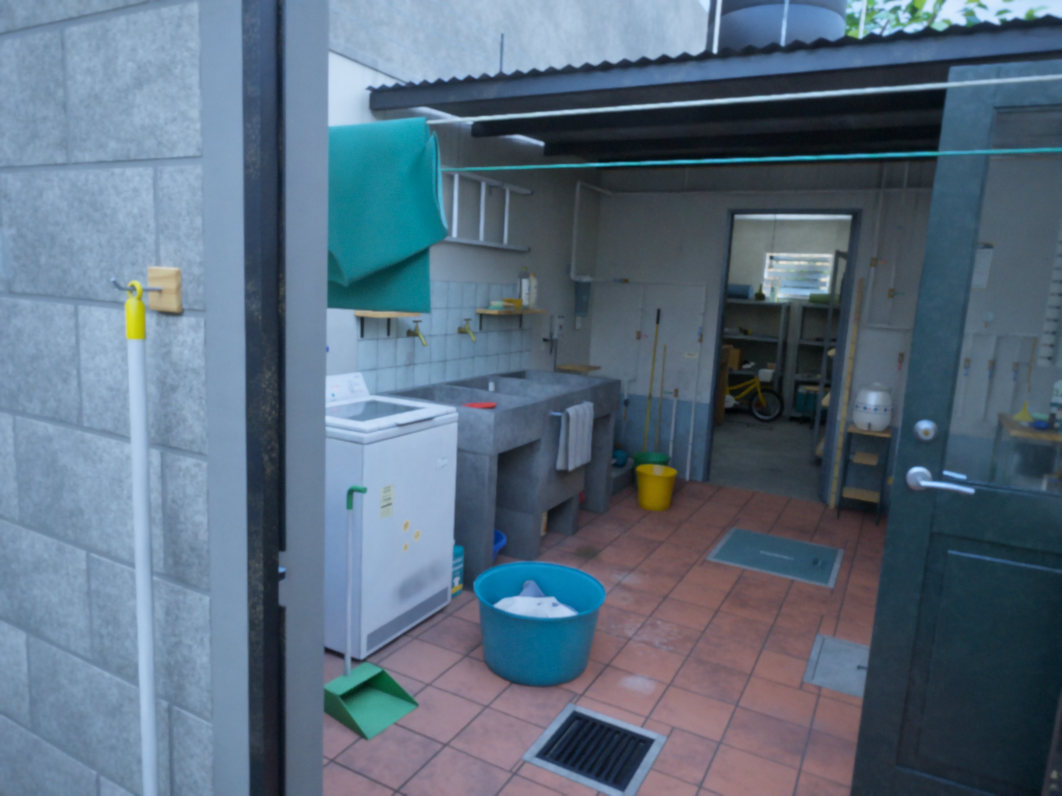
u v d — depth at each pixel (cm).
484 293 440.2
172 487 104.1
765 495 533.4
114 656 116.4
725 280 539.3
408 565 290.3
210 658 104.7
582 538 422.9
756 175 518.0
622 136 453.2
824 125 391.0
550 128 383.6
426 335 393.0
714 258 538.9
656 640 304.4
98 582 116.2
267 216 90.8
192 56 92.0
